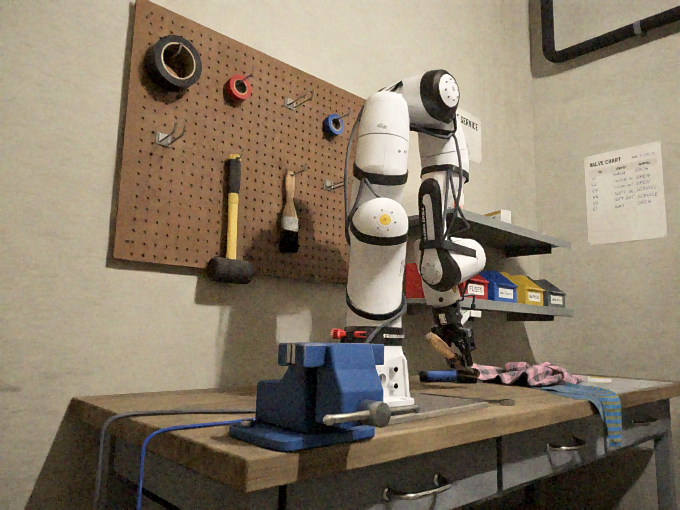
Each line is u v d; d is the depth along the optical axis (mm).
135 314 1127
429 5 2015
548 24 2438
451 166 1174
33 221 1009
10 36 1012
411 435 761
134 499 1089
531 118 2525
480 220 1650
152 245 1142
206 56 1282
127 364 1105
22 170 1005
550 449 1146
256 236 1333
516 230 1804
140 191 1136
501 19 2410
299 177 1450
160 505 894
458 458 926
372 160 1042
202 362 1223
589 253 2265
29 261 998
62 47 1076
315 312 1475
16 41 1019
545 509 1746
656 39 2170
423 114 1114
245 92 1316
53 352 1011
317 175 1497
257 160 1357
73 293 1046
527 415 995
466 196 2066
